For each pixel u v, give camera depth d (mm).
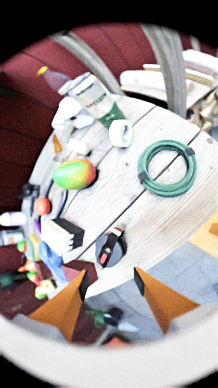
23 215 427
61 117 187
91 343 794
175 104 177
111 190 219
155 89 227
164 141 156
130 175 201
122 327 1209
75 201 263
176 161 165
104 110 144
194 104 205
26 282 1030
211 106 227
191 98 180
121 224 211
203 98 212
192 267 854
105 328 1183
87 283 82
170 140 150
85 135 251
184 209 163
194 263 849
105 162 224
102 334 1012
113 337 1078
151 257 187
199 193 151
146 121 181
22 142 274
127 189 205
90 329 1053
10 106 114
